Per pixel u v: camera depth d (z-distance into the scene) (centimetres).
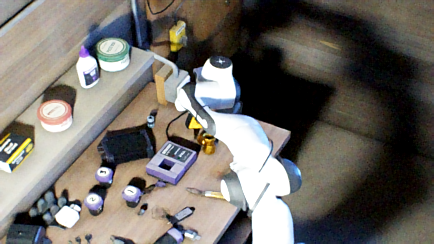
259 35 364.4
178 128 276.9
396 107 357.9
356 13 324.1
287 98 391.9
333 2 325.5
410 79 339.1
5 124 218.0
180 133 275.2
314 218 350.6
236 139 199.1
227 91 220.9
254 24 360.0
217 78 222.0
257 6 349.5
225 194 197.0
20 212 248.5
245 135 198.3
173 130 276.2
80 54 219.1
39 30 212.7
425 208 354.4
